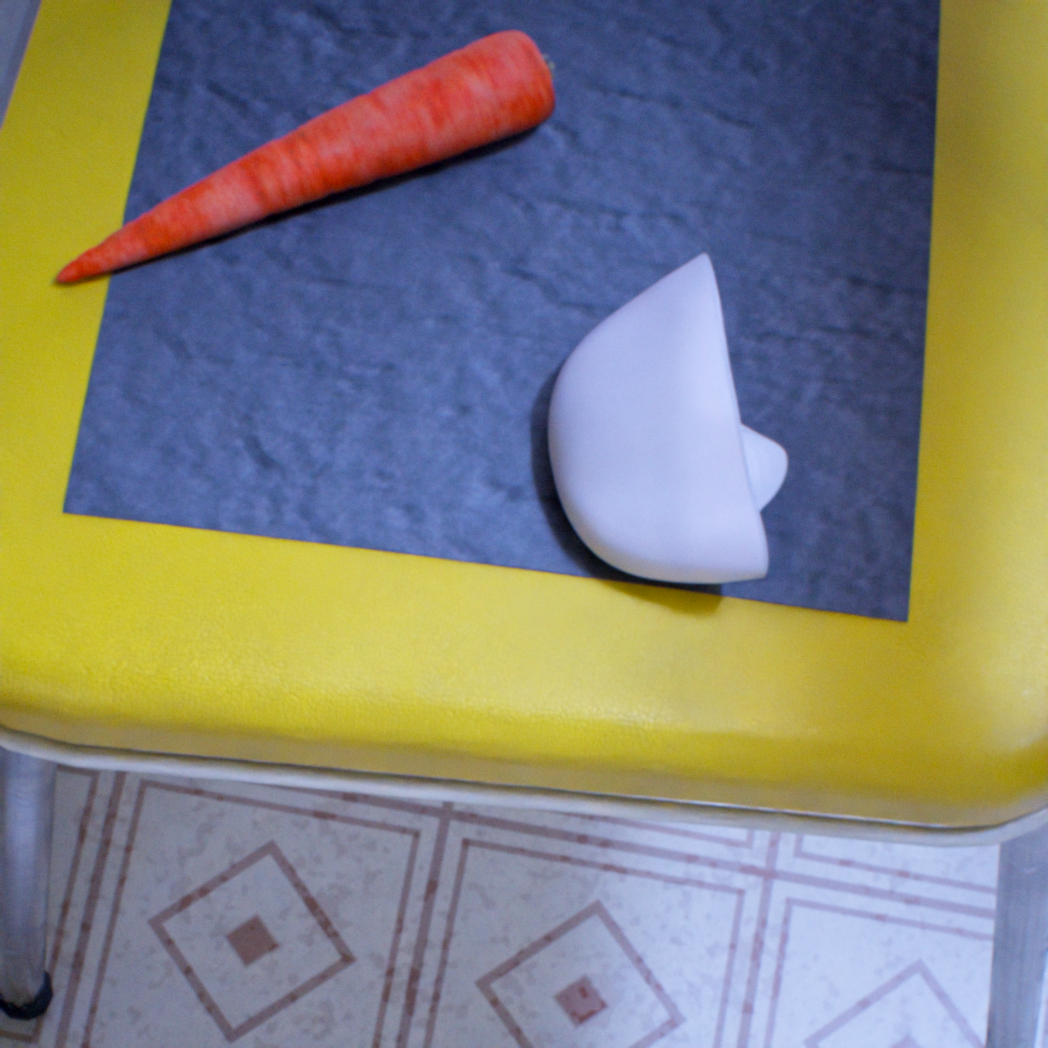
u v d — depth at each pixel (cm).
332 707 79.0
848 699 79.0
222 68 84.8
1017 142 84.6
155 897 124.0
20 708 80.1
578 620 79.6
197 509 80.3
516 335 82.1
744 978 123.2
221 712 79.2
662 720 78.8
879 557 80.1
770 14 85.7
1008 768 78.8
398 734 79.3
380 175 82.2
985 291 82.9
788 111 84.6
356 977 123.1
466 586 79.8
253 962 123.2
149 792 125.4
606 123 84.3
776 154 84.1
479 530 80.2
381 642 79.3
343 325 82.1
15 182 83.6
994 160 84.3
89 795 125.4
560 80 84.8
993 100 85.0
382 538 80.1
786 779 79.4
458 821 125.2
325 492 80.5
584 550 80.1
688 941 123.7
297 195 81.6
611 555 78.5
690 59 85.1
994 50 85.6
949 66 85.4
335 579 79.8
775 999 123.0
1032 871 89.1
